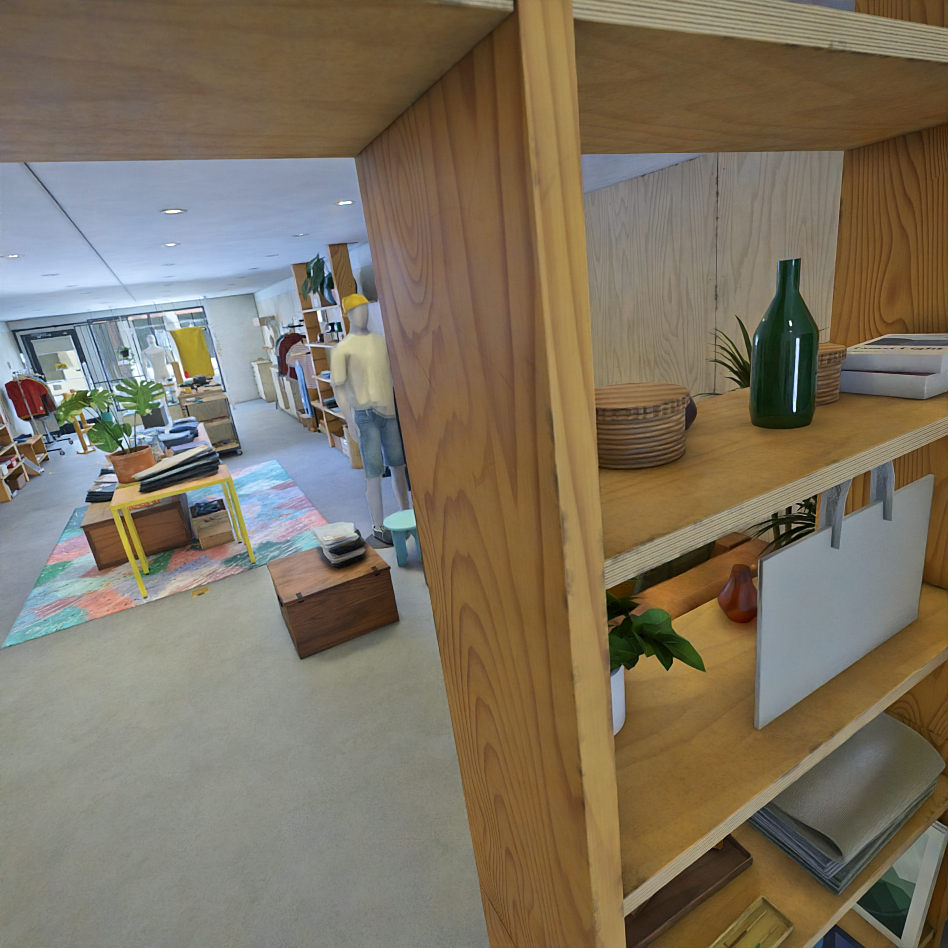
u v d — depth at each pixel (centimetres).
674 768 71.7
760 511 54.0
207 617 364.3
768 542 229.6
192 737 259.1
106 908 186.3
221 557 454.6
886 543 82.1
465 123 38.8
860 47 46.2
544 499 42.6
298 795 220.1
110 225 312.7
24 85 32.5
